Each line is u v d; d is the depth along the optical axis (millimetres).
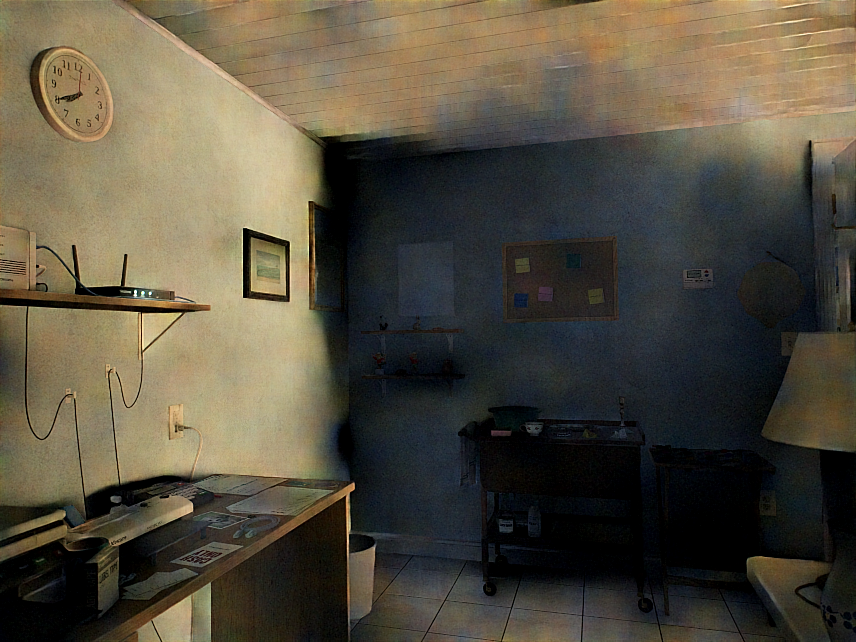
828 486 2821
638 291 3088
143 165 1945
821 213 2854
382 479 3454
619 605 2711
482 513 2836
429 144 3296
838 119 2854
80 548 1191
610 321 3123
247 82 2468
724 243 2980
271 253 2677
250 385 2519
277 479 2067
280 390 2758
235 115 2457
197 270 2199
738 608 2663
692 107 2815
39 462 1559
